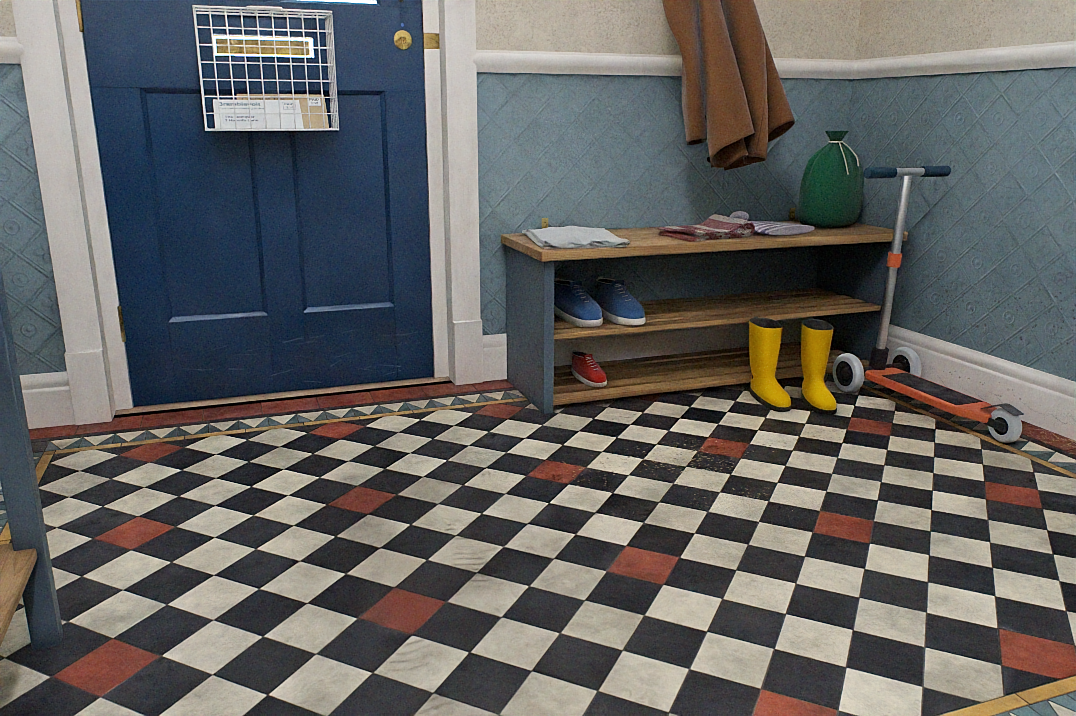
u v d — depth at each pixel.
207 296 2.384
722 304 2.702
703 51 2.305
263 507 1.789
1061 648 1.318
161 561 1.572
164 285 2.330
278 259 2.412
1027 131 2.232
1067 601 1.446
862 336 2.761
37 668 1.267
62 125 2.086
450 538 1.659
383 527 1.702
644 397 2.491
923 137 2.566
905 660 1.289
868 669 1.268
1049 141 2.175
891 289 2.468
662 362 2.725
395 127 2.427
